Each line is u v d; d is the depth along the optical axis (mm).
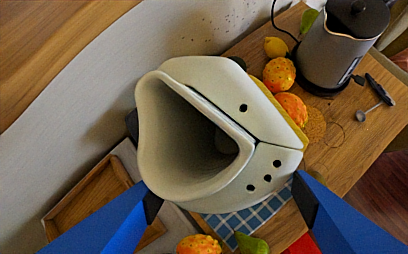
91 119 428
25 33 88
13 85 86
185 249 375
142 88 81
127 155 548
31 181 416
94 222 60
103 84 374
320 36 335
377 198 1105
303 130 463
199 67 107
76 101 354
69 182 558
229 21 474
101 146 544
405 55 798
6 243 562
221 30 487
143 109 81
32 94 98
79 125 412
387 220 1064
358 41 285
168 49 424
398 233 1038
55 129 362
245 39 547
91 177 524
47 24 86
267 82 450
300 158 98
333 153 445
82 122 412
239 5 440
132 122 417
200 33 447
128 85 431
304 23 498
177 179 93
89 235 53
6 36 90
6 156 312
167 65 113
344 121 456
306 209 78
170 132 99
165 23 355
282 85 436
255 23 555
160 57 429
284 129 98
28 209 495
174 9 338
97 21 95
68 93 324
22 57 84
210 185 74
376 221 1075
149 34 353
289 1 555
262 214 441
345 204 65
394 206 1074
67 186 566
